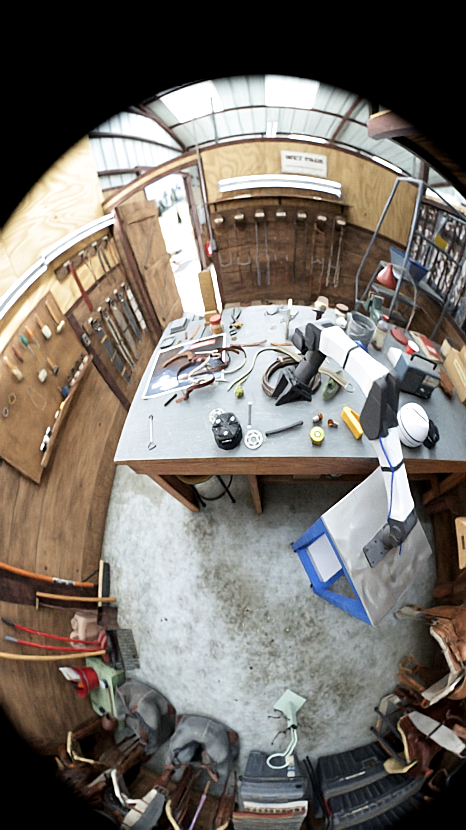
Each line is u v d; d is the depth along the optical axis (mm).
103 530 1568
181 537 1532
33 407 666
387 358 844
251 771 532
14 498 515
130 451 736
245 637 1220
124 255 1187
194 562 1453
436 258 640
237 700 1008
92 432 1433
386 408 332
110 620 1184
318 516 1515
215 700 1008
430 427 604
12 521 474
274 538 1484
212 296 902
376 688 897
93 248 746
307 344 460
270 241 1362
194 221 2800
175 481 1298
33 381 621
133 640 1189
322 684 1011
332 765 525
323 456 658
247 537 1502
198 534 1534
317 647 1142
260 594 1337
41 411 755
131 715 683
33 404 661
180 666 1125
